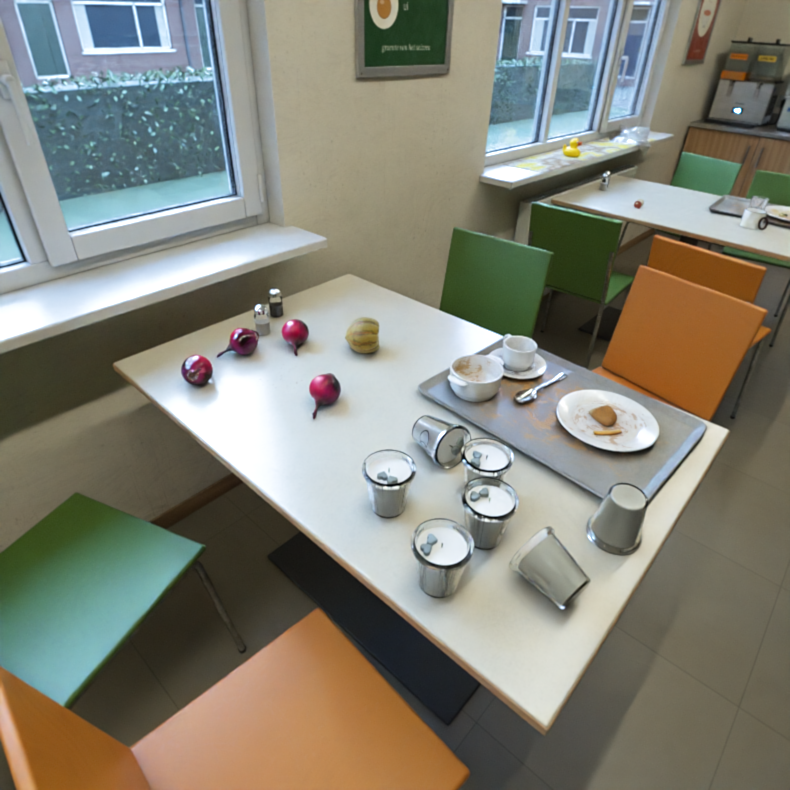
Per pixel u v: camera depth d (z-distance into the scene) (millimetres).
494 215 2529
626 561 833
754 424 2349
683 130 4077
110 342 1382
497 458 904
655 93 3414
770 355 2868
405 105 1812
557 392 1207
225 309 1610
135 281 1284
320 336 1405
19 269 1217
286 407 1144
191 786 798
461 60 1923
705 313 1532
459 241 1914
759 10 3945
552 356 1320
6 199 1143
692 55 3564
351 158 1732
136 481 1623
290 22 1382
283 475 973
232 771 817
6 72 1027
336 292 1635
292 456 1016
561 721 1314
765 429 2321
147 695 1338
